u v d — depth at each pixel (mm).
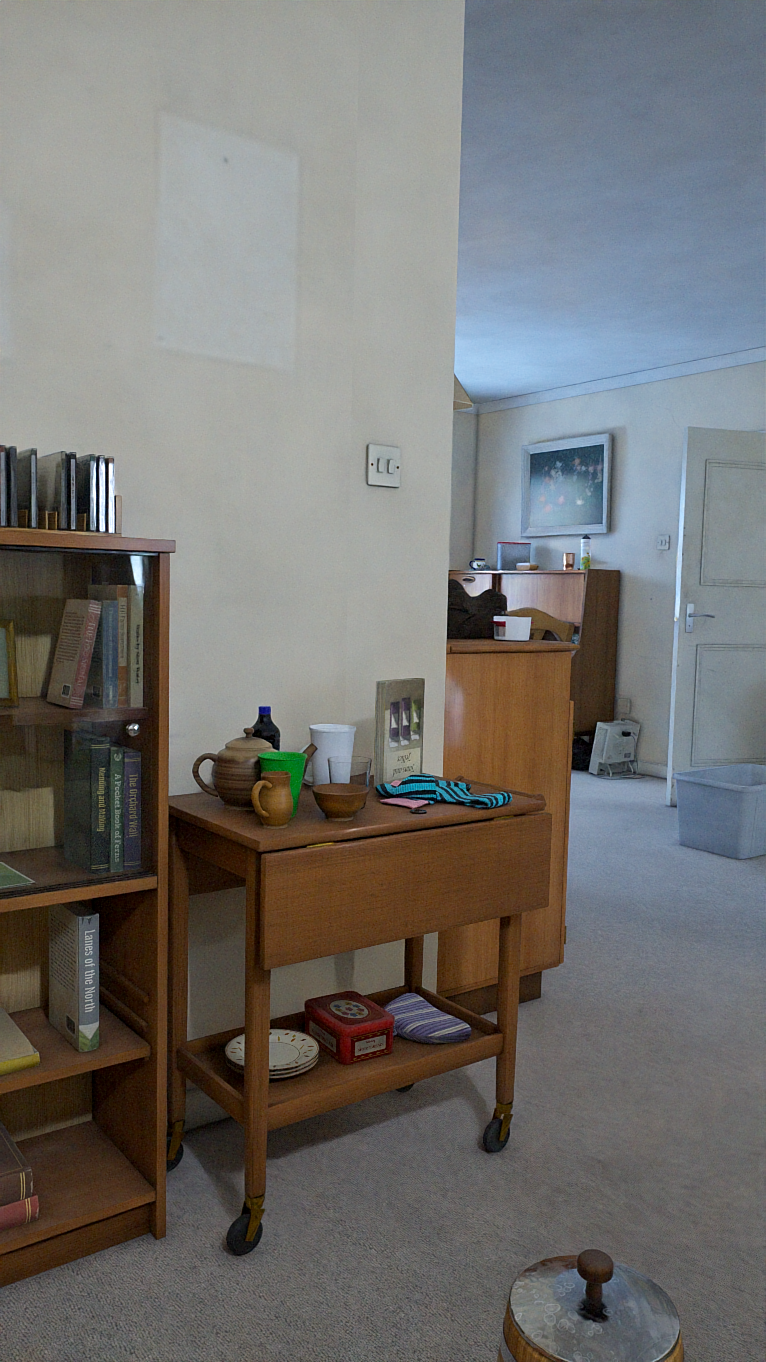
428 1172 1958
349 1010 1998
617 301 4930
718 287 4675
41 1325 1527
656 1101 2258
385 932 1734
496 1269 1679
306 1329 1532
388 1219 1807
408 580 2319
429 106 2245
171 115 1903
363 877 1697
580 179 3515
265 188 2028
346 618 2228
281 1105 1718
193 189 1940
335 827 1703
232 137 1978
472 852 1837
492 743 2617
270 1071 1834
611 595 6600
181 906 1896
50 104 1774
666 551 6362
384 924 1732
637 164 3384
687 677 5477
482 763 2602
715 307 4991
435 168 2268
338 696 2233
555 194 3650
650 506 6448
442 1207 1846
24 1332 1512
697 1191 1916
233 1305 1580
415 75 2216
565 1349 707
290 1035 1969
